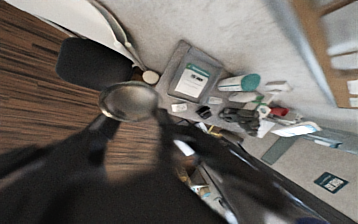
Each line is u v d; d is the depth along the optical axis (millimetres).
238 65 421
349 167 836
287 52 274
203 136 52
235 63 414
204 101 484
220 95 551
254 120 430
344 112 516
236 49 331
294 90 468
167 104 467
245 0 191
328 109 546
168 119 73
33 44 789
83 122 1138
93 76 577
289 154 1166
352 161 837
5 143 986
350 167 833
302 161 1061
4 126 932
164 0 247
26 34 758
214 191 1718
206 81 476
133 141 1459
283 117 769
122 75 635
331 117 650
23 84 861
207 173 1888
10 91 853
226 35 288
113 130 68
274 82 451
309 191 943
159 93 432
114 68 595
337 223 777
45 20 410
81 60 531
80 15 303
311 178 966
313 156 1016
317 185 922
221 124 656
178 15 277
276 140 1326
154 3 265
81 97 1035
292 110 792
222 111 608
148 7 285
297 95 507
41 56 829
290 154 1159
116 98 67
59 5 287
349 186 801
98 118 67
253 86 384
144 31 410
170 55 555
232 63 421
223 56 394
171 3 249
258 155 1419
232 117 539
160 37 414
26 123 975
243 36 272
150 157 1701
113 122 70
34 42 787
